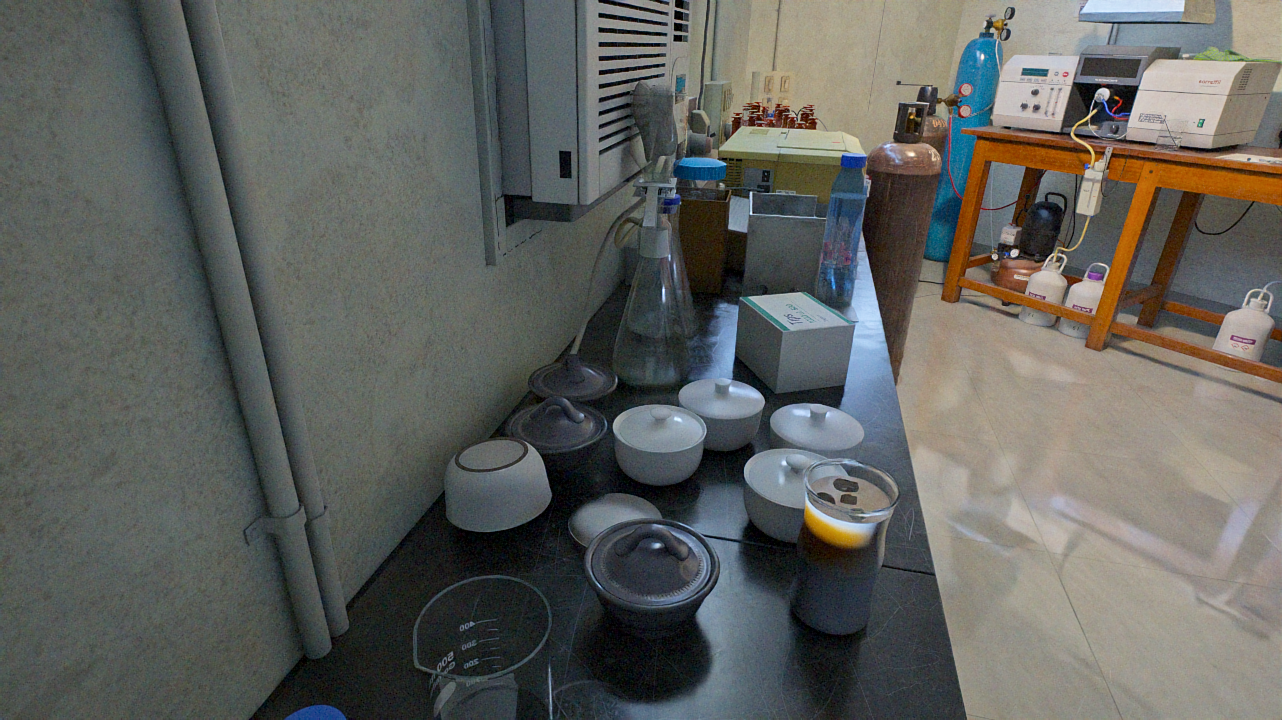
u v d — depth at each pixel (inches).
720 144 93.19
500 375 35.92
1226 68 107.59
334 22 20.58
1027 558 74.13
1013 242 146.39
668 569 22.95
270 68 18.39
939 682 22.30
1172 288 147.06
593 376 36.00
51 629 14.46
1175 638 64.49
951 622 65.57
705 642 23.54
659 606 21.96
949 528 78.43
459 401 31.66
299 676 21.88
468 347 31.90
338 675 21.95
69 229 13.83
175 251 16.25
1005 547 75.68
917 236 99.11
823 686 22.05
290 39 18.96
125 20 14.43
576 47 28.89
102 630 15.60
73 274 14.02
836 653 23.26
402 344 26.37
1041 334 133.07
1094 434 98.65
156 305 15.94
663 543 23.28
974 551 74.95
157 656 17.14
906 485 32.31
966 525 79.01
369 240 23.55
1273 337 123.01
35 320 13.41
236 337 17.48
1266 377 107.63
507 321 35.96
